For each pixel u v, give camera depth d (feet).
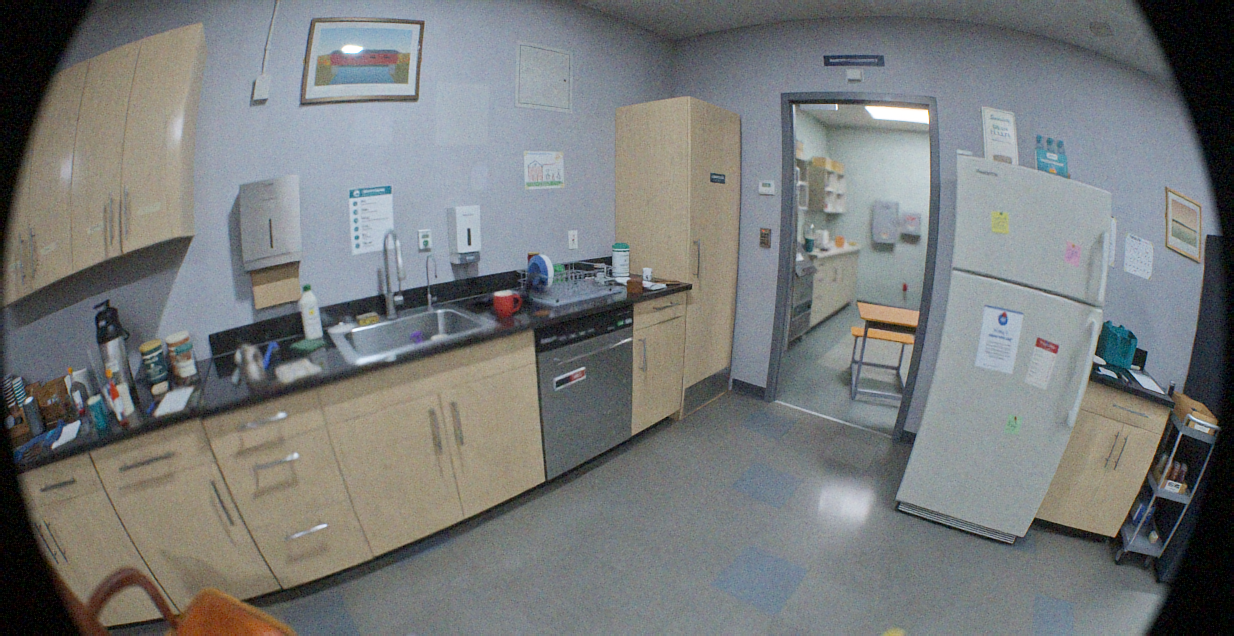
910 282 17.008
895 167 16.250
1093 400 3.165
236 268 4.243
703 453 7.943
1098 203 2.453
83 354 2.128
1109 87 2.281
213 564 2.802
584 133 8.198
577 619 4.352
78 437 1.420
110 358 2.229
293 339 4.912
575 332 6.379
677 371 8.584
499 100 6.707
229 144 3.701
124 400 2.186
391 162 5.677
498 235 7.371
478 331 5.275
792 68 7.589
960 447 4.673
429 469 5.048
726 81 8.789
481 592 4.654
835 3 5.863
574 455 6.908
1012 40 3.817
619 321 7.003
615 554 5.476
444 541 5.500
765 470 7.282
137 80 1.667
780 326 9.341
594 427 7.118
